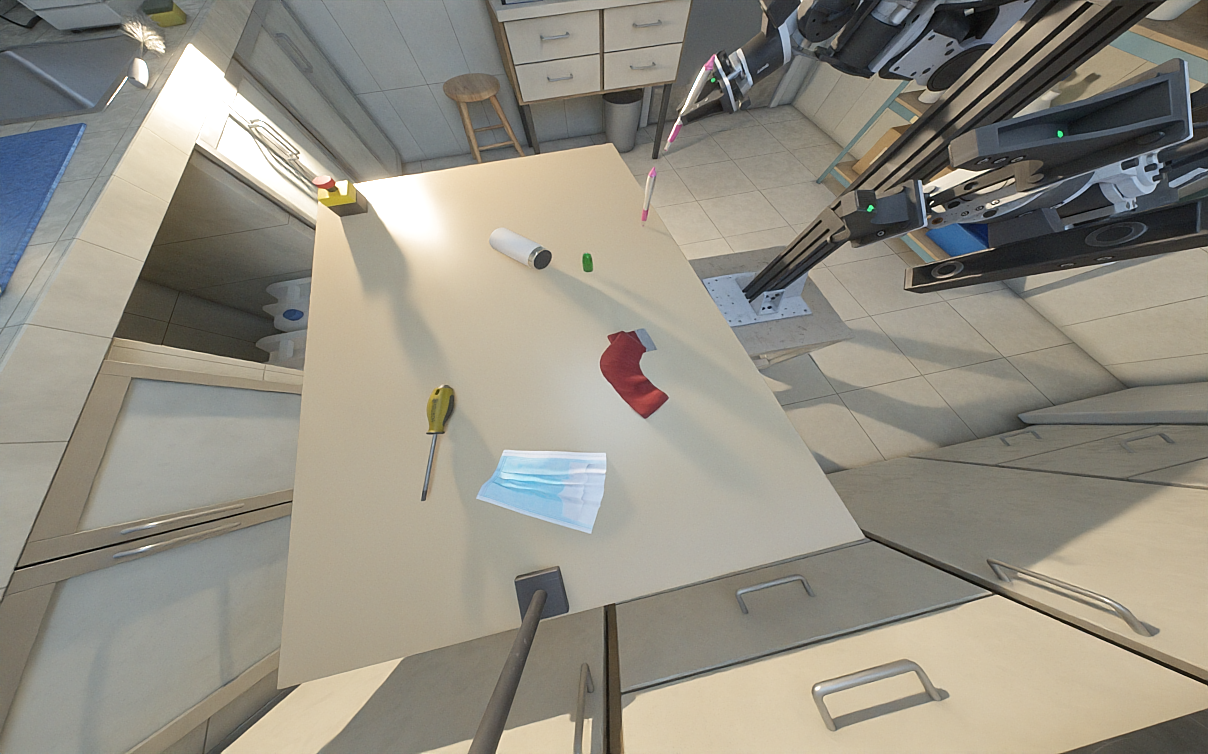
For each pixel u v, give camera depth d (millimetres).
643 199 642
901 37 353
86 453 361
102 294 412
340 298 553
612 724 311
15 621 289
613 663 389
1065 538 422
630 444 424
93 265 413
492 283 557
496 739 185
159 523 376
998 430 1061
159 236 756
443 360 491
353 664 332
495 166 707
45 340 355
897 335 1234
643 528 379
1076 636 286
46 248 400
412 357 495
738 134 1863
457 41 1352
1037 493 556
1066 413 931
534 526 384
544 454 413
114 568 356
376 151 1460
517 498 398
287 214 808
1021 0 310
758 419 434
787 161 1735
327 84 1225
